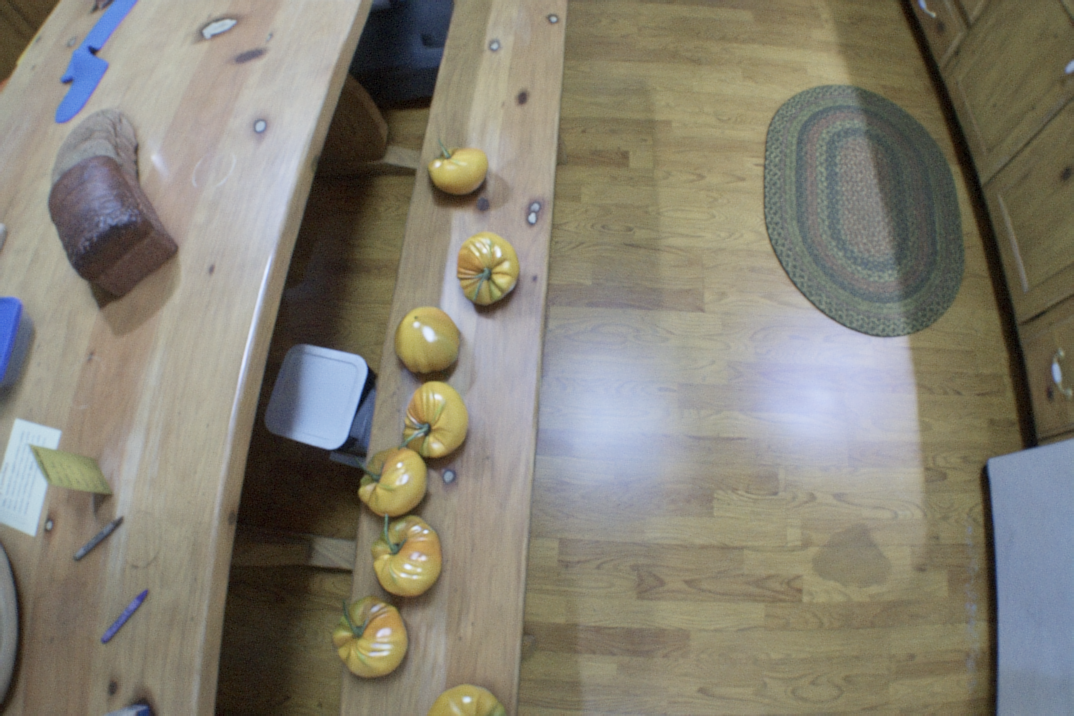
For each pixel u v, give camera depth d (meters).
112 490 0.542
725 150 1.513
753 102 1.568
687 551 1.183
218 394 0.570
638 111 1.577
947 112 1.528
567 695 1.101
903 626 1.084
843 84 1.579
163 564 0.513
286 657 1.156
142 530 0.526
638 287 1.392
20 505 0.542
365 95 1.281
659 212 1.459
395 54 1.474
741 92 1.583
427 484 0.823
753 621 1.122
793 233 1.405
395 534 0.747
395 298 0.926
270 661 1.154
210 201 0.659
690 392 1.297
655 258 1.415
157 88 0.750
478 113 1.046
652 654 1.117
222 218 0.648
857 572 1.134
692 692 1.084
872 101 1.544
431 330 0.814
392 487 0.728
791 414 1.262
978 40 1.229
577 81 1.631
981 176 1.288
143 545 0.520
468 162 0.898
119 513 0.533
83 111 0.758
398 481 0.731
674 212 1.456
